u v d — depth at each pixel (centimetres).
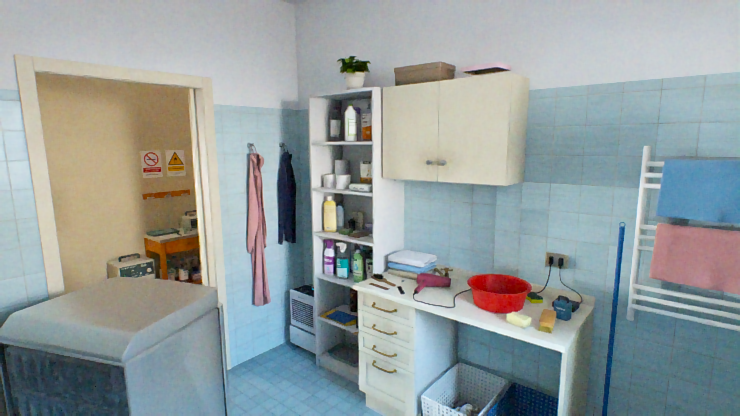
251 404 271.6
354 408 266.6
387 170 255.3
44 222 216.6
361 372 258.3
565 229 217.4
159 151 426.7
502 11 224.3
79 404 171.8
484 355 258.6
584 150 206.6
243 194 309.3
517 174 219.0
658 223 183.5
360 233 290.1
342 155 313.1
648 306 197.5
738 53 166.1
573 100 206.9
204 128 280.6
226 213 299.9
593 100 201.2
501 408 228.9
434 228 270.4
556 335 180.8
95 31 227.1
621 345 207.3
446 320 254.7
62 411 176.4
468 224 253.9
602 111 199.3
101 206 391.1
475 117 213.4
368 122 274.7
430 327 239.9
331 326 324.0
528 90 219.2
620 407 211.4
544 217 223.7
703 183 169.8
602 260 207.9
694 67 175.5
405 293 232.3
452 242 262.9
